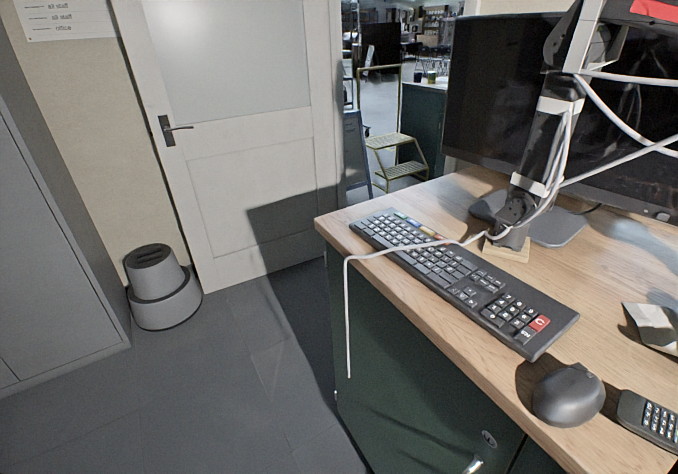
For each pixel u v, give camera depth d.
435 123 2.912
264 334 1.730
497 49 0.685
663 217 0.558
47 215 1.263
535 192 0.562
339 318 0.945
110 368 1.585
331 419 1.339
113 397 1.456
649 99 0.523
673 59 0.483
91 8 1.386
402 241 0.684
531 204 0.579
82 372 1.571
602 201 0.629
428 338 0.534
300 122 1.800
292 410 1.377
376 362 0.806
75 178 1.610
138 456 1.246
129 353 1.657
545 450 0.384
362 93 7.582
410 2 15.281
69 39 1.391
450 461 0.633
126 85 1.561
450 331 0.506
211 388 1.478
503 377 0.437
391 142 3.015
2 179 1.149
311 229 2.160
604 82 0.563
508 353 0.468
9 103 1.107
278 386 1.474
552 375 0.406
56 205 1.265
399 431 0.805
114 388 1.494
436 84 2.947
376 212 0.835
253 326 1.780
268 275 2.144
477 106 0.766
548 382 0.397
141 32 1.326
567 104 0.483
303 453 1.234
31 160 1.170
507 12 0.869
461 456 0.593
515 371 0.443
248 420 1.349
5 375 1.420
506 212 0.617
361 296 0.771
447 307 0.549
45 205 1.246
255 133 1.716
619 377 0.428
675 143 0.516
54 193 1.277
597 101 0.445
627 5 0.396
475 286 0.565
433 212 0.823
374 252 0.690
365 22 18.363
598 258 0.641
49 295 1.383
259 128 1.714
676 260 0.624
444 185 0.954
